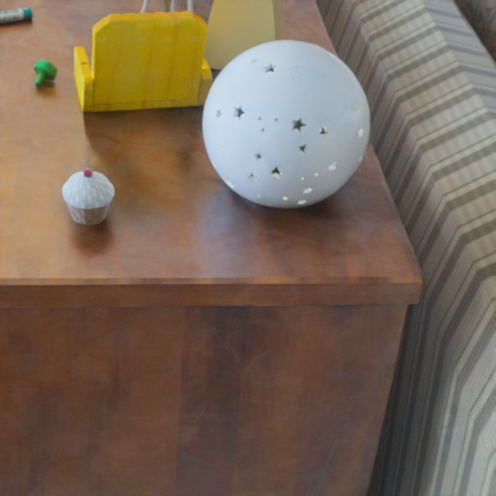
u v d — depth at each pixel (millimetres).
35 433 759
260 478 815
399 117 958
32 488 793
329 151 687
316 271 682
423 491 865
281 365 745
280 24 928
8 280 651
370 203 755
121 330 709
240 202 742
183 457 791
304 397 766
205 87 837
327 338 734
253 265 682
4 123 808
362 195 763
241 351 732
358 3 1145
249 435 784
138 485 804
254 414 771
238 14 888
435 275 823
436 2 1090
